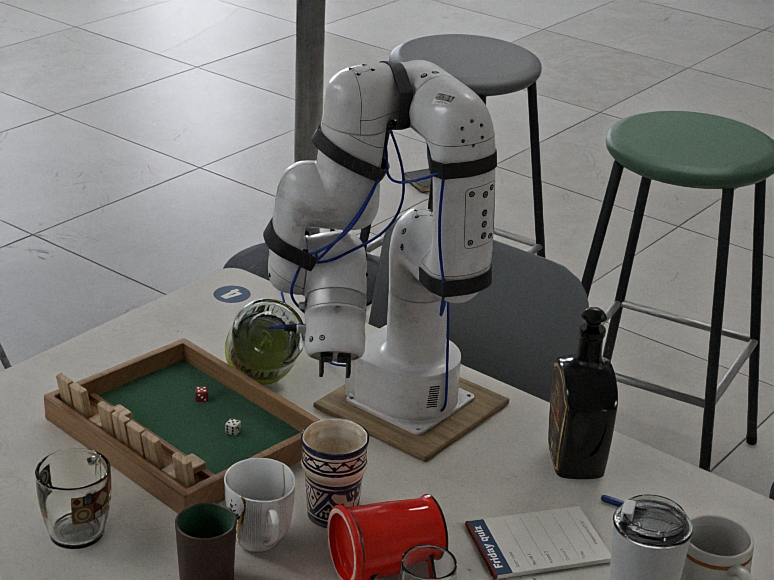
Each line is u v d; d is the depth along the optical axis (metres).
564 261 4.102
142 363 2.026
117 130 4.810
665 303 3.905
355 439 1.767
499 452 1.923
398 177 4.572
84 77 5.237
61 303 3.759
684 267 4.101
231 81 5.271
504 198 4.466
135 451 1.837
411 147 4.794
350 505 1.751
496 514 1.803
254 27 5.830
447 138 1.690
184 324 2.187
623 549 1.564
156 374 2.041
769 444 3.322
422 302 1.895
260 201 4.368
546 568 1.704
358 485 1.747
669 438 3.326
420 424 1.948
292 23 5.897
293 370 2.084
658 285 3.996
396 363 1.942
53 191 4.365
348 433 1.771
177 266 3.971
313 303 1.810
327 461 1.707
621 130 2.923
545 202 4.453
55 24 5.751
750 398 3.258
